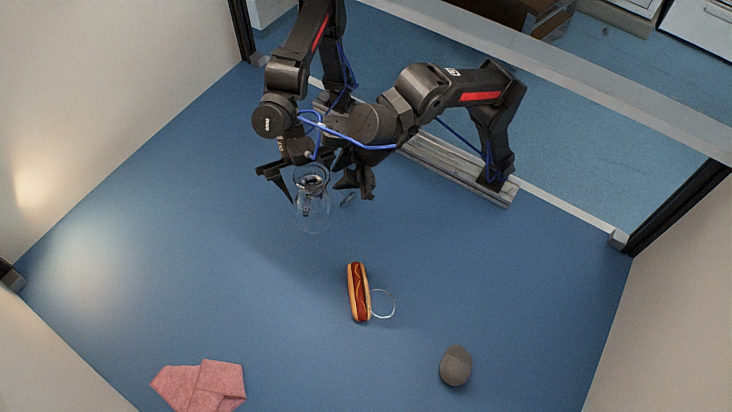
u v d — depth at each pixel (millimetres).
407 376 974
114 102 1143
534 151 2399
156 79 1232
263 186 1237
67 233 1137
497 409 938
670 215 985
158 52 1192
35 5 845
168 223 1164
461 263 1127
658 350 750
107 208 1183
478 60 2789
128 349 982
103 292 1053
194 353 985
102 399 765
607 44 2943
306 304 1058
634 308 962
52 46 921
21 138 956
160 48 1191
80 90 1036
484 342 1019
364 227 1176
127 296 1051
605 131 2499
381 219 1191
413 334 1026
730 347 551
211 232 1154
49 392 574
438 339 1021
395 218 1194
